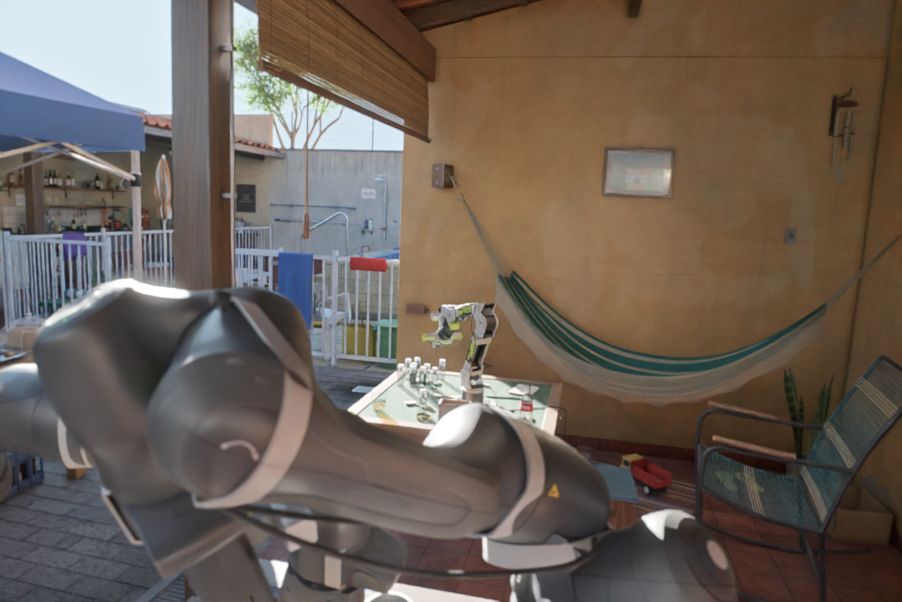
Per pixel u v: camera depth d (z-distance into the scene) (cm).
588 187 390.7
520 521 51.1
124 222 1255.5
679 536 49.2
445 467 42.2
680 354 392.0
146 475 42.1
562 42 382.3
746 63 360.9
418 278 423.7
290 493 37.3
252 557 48.3
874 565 281.3
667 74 371.4
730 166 370.6
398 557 68.0
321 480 37.6
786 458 237.7
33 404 67.7
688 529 50.2
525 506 50.7
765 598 254.1
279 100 1323.2
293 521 49.3
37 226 724.2
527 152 396.1
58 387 39.0
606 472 267.6
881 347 329.5
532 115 392.3
